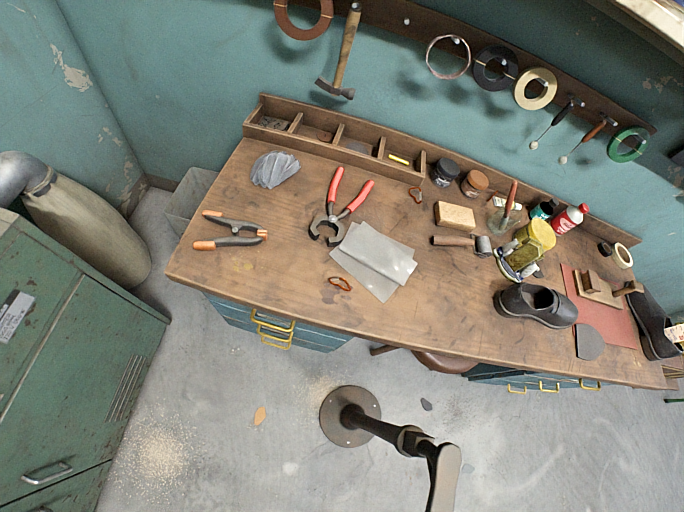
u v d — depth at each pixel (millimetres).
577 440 1083
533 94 560
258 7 519
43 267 374
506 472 965
